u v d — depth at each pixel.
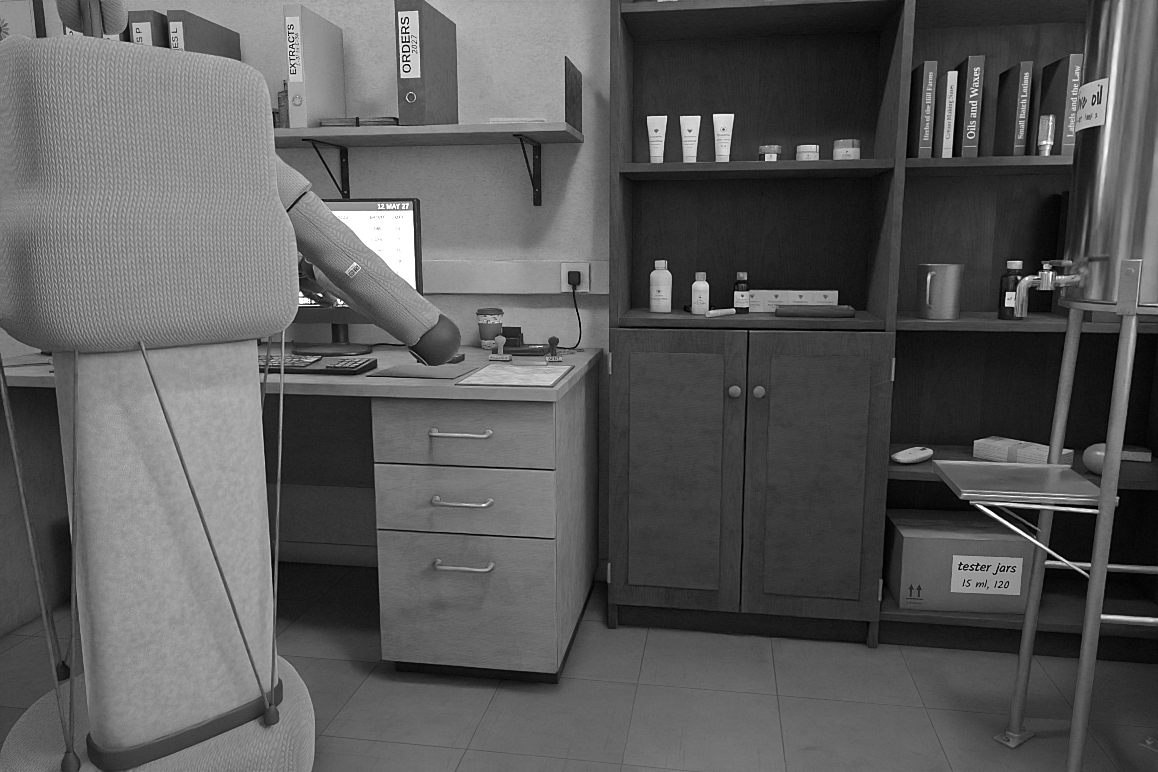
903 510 2.473
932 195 2.384
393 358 2.390
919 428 2.491
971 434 2.470
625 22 2.234
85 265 1.287
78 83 1.269
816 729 1.914
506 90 2.550
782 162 2.132
